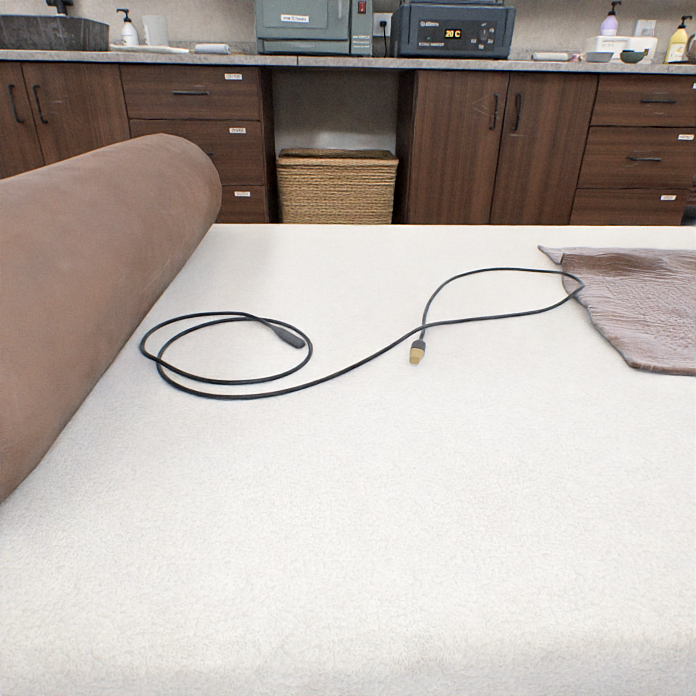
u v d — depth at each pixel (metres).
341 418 0.347
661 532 0.260
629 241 0.760
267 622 0.215
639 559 0.246
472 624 0.216
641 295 0.555
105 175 0.421
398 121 2.355
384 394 0.376
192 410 0.353
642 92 1.971
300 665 0.211
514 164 2.072
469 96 1.949
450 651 0.214
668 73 1.932
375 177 2.099
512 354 0.434
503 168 2.077
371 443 0.322
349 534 0.256
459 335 0.465
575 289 0.563
